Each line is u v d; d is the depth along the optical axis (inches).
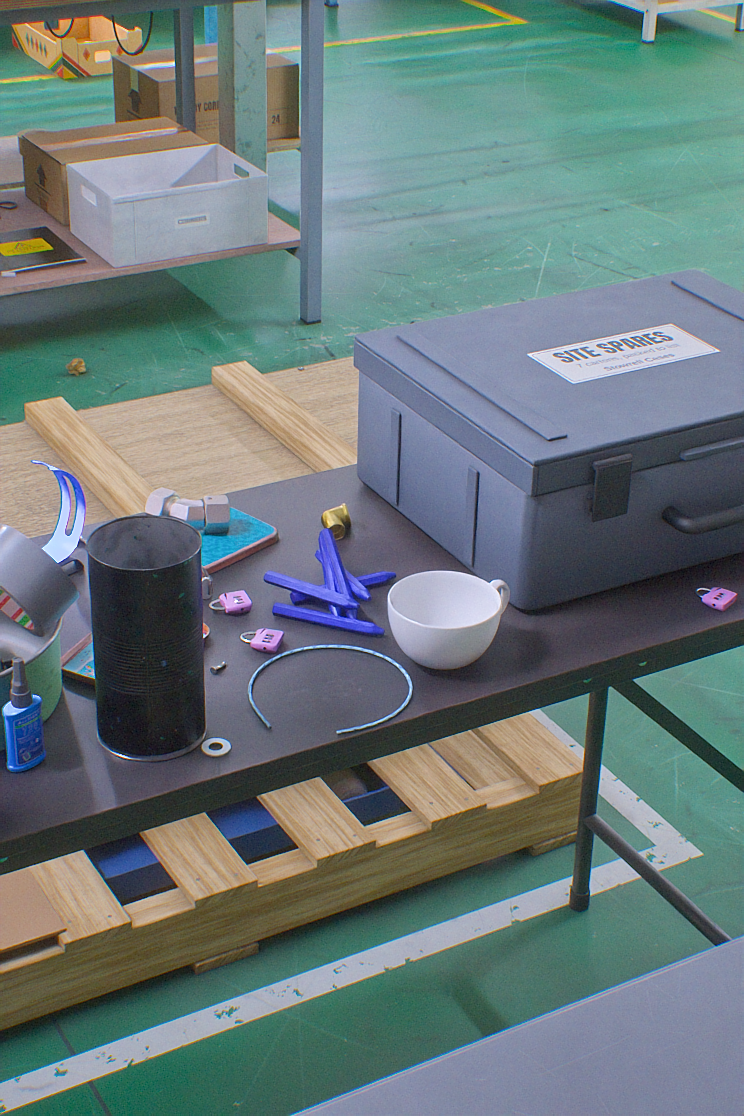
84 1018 98.41
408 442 81.58
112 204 169.86
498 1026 98.61
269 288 191.03
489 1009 99.71
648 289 89.53
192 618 65.48
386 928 105.19
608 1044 15.08
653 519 77.70
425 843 106.29
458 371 80.05
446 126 242.84
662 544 78.62
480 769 117.56
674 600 78.18
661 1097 14.59
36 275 170.63
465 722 73.29
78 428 109.70
